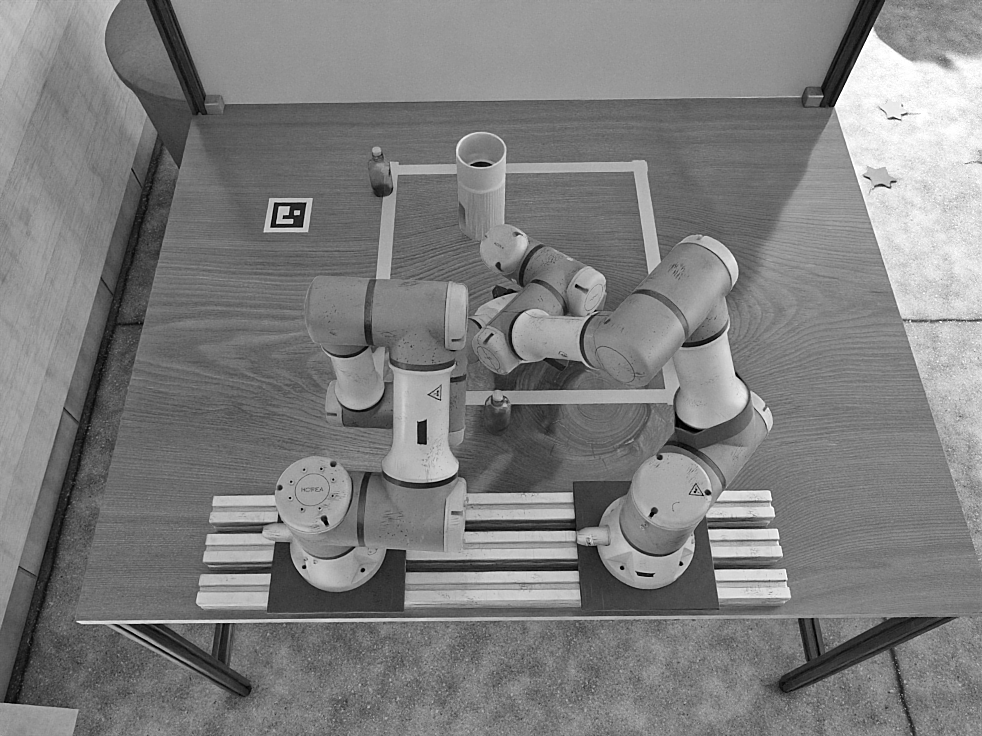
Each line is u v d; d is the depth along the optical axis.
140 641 1.279
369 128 1.567
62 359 2.022
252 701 1.794
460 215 1.422
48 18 1.962
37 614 1.893
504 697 1.792
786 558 1.143
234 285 1.387
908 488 1.192
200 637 1.863
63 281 2.024
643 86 1.571
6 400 1.792
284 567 1.097
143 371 1.305
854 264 1.394
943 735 1.744
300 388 1.286
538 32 1.464
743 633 1.854
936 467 1.208
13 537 1.807
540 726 1.762
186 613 1.114
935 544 1.150
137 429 1.254
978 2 2.936
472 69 1.534
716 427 0.944
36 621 1.885
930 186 2.508
